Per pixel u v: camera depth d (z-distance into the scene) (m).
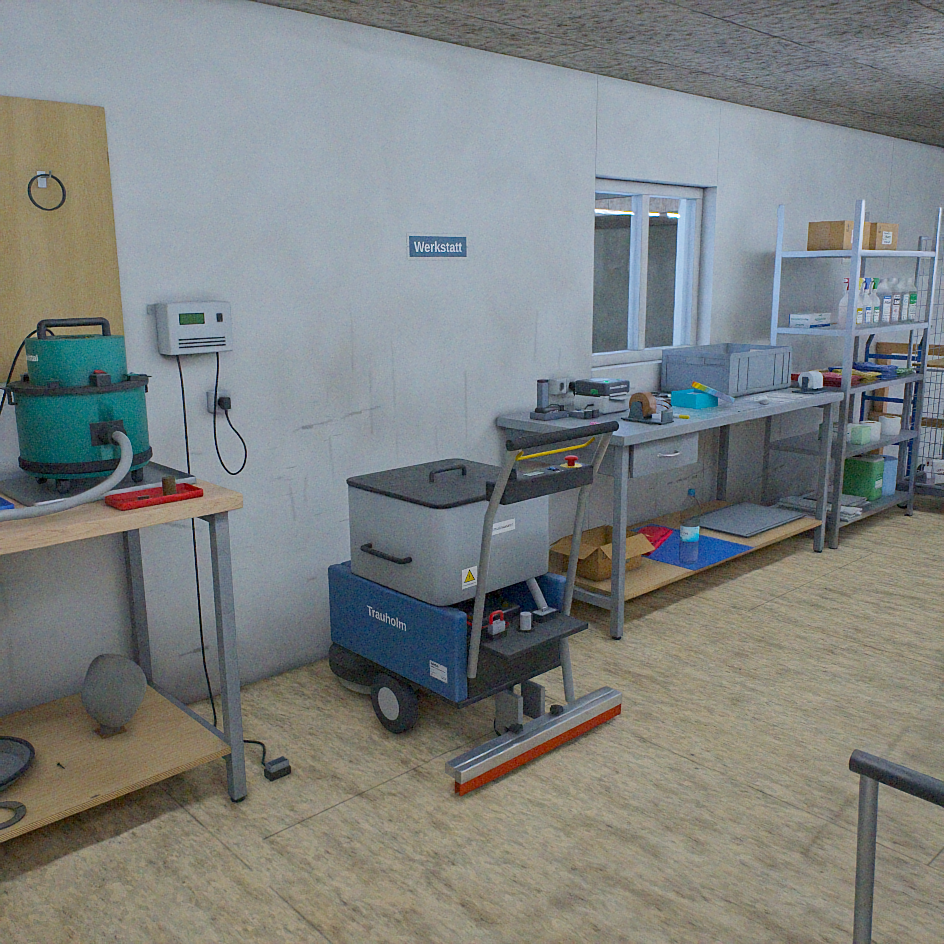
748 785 2.675
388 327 3.546
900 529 5.282
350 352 3.443
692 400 4.172
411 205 3.531
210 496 2.400
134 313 2.867
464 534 2.721
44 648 2.837
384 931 2.094
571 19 3.222
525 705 2.921
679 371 4.664
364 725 3.048
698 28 3.356
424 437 3.756
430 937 2.074
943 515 5.573
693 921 2.118
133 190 2.808
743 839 2.422
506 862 2.335
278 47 3.059
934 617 3.948
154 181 2.847
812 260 5.683
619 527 3.627
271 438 3.269
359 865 2.328
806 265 5.643
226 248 3.043
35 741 2.598
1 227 2.559
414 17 3.181
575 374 4.333
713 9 3.113
